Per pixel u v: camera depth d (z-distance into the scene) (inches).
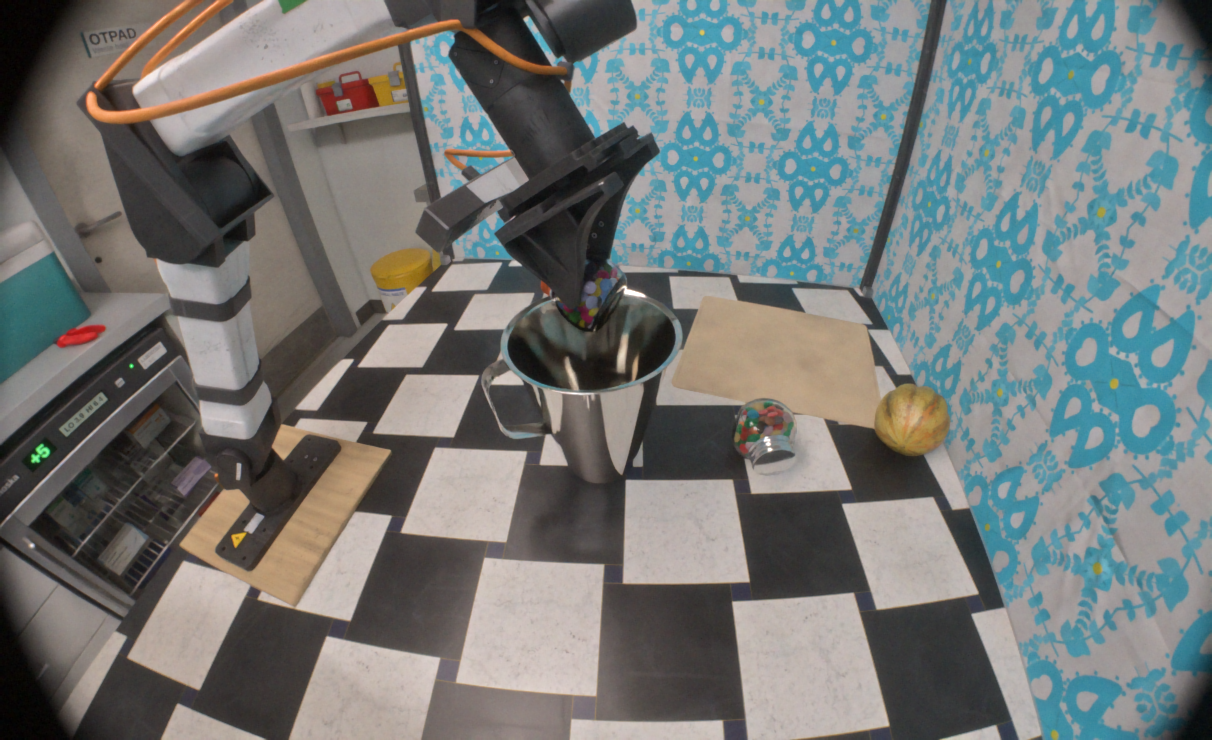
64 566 19.71
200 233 8.81
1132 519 8.72
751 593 15.26
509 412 23.21
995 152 16.57
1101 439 10.42
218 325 11.28
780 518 17.79
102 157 34.71
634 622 14.59
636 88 27.40
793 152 28.14
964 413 18.86
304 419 22.72
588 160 9.71
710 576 15.91
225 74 7.47
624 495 19.02
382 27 7.91
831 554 16.28
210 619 13.24
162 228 8.40
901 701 11.56
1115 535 9.22
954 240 20.62
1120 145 9.48
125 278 40.92
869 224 30.13
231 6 43.71
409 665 13.04
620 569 16.26
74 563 21.36
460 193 12.22
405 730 11.31
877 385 24.22
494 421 22.69
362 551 16.50
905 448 18.62
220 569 15.05
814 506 18.15
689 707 12.20
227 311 11.15
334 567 15.80
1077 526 10.83
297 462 19.28
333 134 66.48
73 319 25.85
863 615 14.15
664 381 25.00
